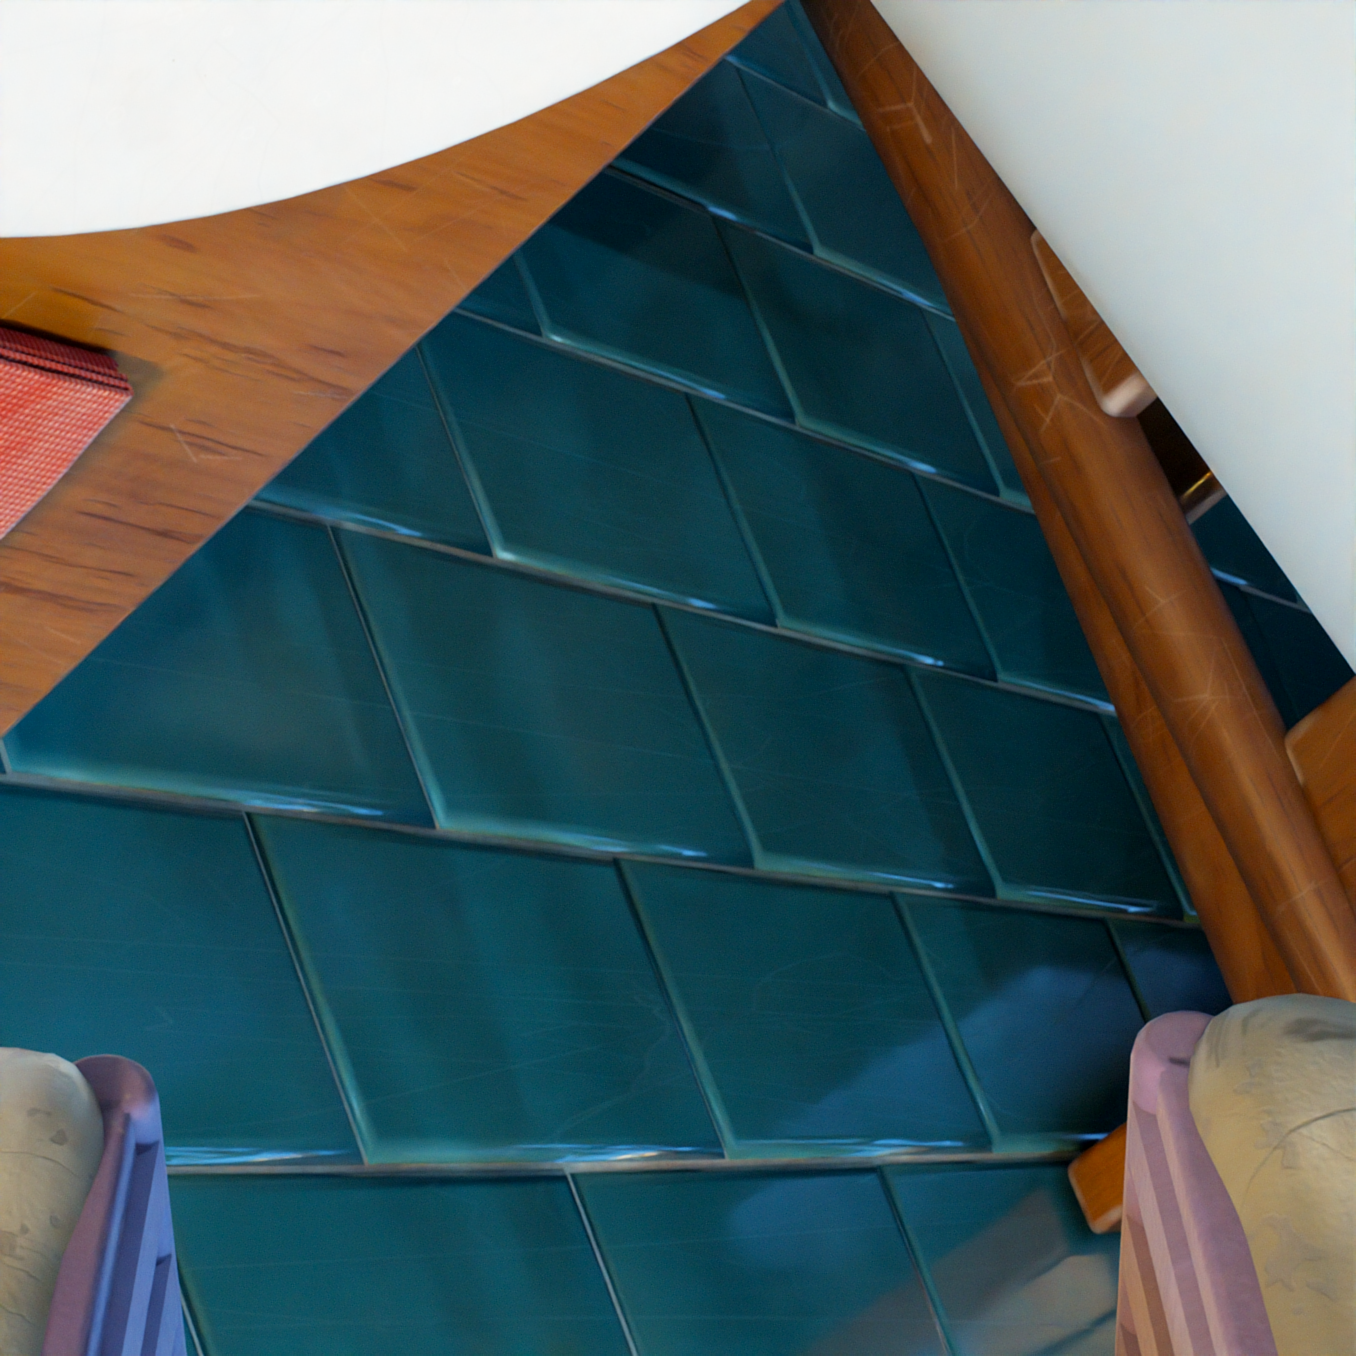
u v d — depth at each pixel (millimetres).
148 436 507
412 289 508
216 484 528
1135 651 868
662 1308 1053
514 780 1135
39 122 396
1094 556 872
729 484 1398
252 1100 930
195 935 945
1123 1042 1456
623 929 1146
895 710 1425
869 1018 1266
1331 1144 118
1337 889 841
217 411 510
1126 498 866
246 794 1002
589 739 1192
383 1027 1001
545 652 1196
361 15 411
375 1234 947
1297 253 117
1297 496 127
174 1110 900
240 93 411
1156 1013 1505
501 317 1300
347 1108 970
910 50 138
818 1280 1141
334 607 1093
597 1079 1086
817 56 1755
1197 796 921
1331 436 121
